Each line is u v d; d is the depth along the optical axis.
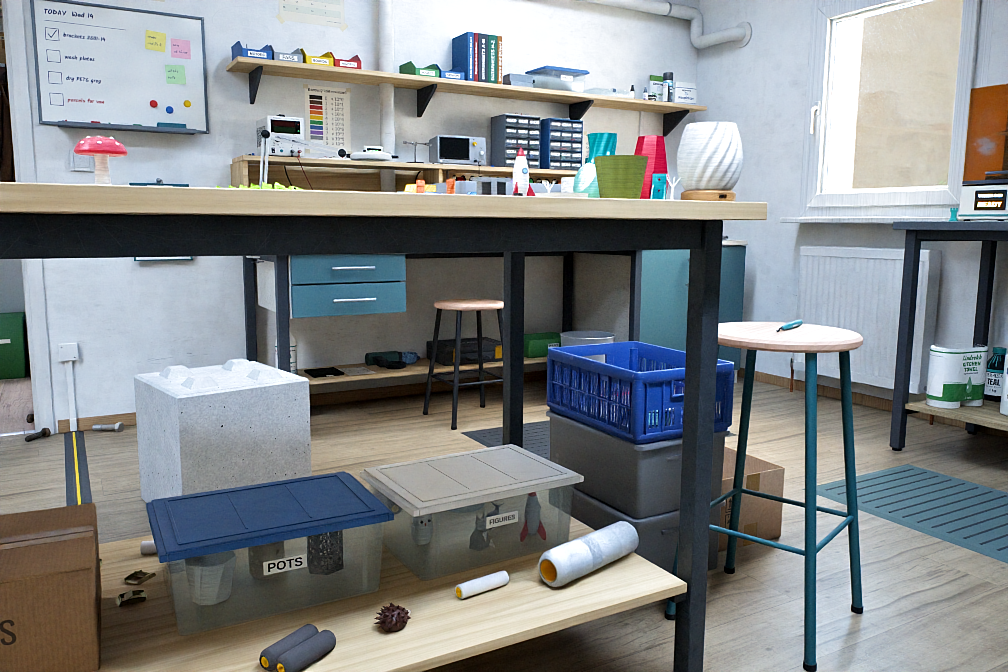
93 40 3.070
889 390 3.655
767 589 1.859
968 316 3.315
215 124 3.338
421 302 3.915
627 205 1.174
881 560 2.024
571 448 2.025
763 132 4.206
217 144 3.352
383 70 3.586
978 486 2.590
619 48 4.317
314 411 3.580
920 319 3.377
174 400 2.104
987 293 3.164
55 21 3.001
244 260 3.398
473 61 3.691
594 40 4.230
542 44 4.075
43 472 2.688
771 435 3.221
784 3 4.035
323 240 1.013
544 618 1.278
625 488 1.843
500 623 1.261
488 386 4.153
